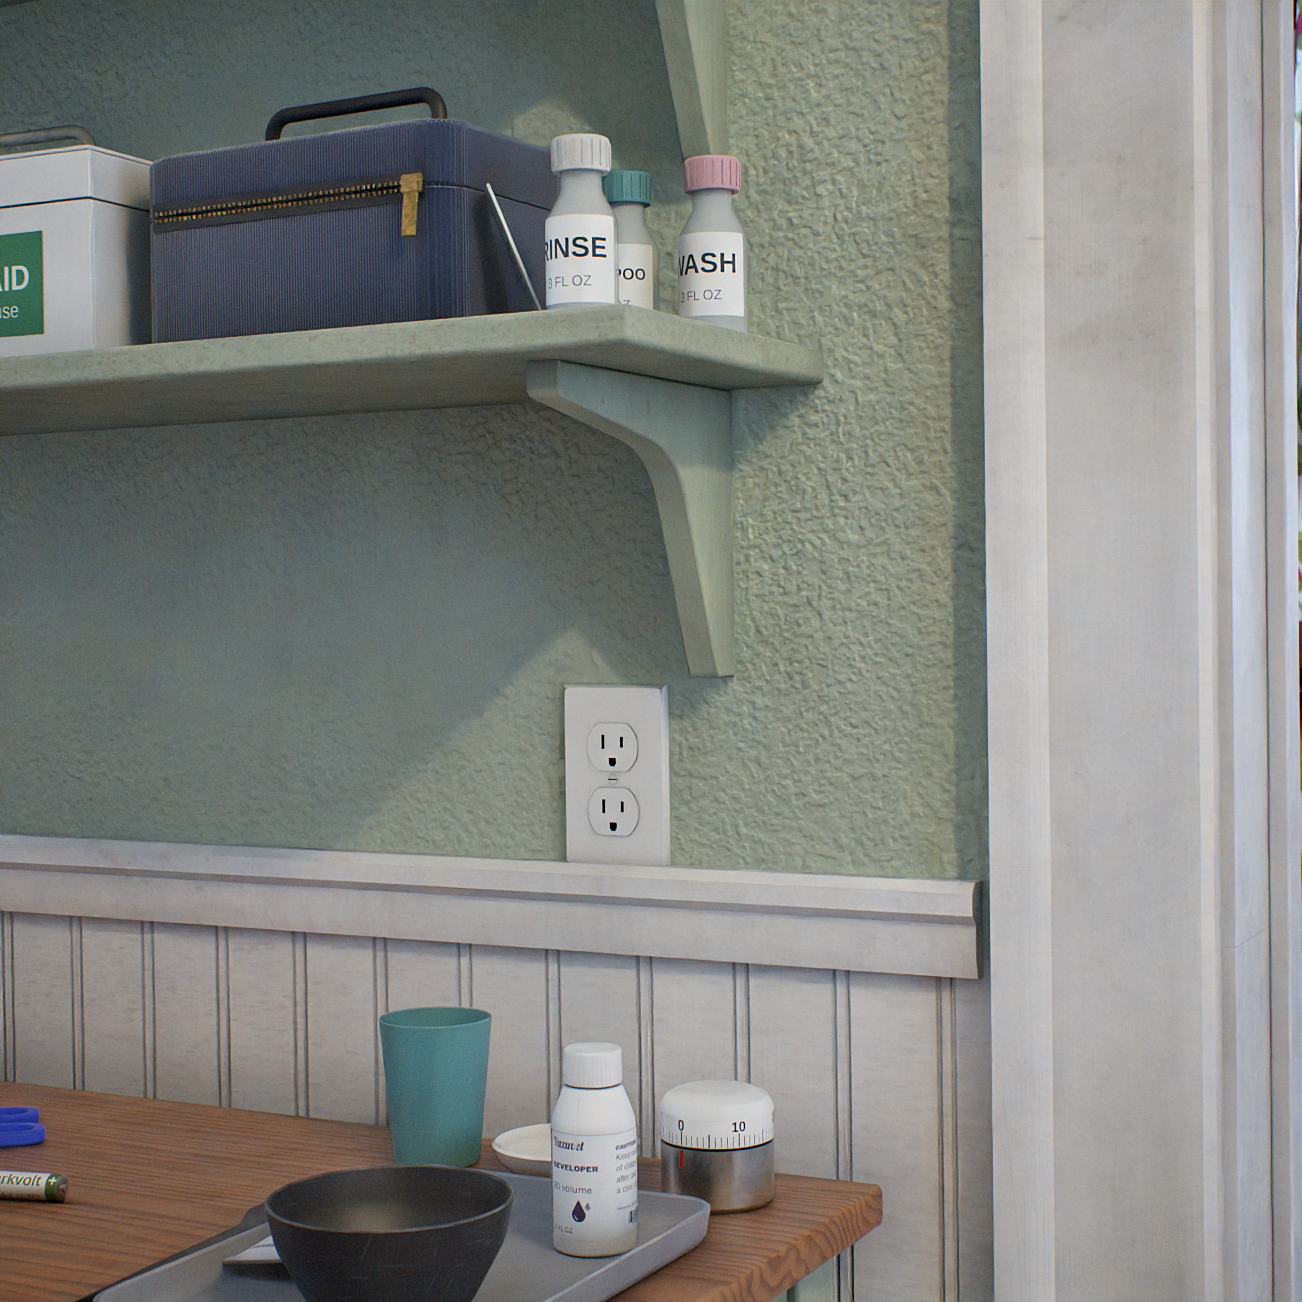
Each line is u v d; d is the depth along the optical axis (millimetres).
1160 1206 1167
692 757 1307
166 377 1182
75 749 1529
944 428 1229
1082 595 1179
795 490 1272
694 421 1245
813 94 1261
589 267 1132
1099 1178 1182
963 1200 1234
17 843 1535
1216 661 1157
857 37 1248
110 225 1282
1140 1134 1171
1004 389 1189
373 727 1413
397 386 1238
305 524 1434
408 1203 1041
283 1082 1452
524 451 1356
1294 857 1236
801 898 1257
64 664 1532
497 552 1366
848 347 1255
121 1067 1516
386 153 1180
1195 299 1145
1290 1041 1227
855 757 1258
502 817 1369
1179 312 1149
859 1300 1264
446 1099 1261
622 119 1319
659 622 1315
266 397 1292
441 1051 1257
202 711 1477
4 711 1559
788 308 1271
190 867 1463
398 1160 1276
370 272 1187
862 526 1253
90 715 1522
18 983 1559
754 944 1278
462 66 1370
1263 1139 1217
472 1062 1268
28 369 1225
